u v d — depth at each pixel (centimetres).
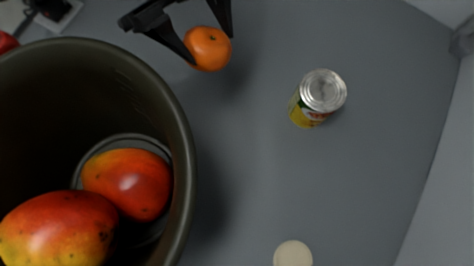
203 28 34.5
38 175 37.4
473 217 32.5
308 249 43.6
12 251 23.1
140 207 34.5
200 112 49.5
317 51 54.0
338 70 53.1
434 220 40.0
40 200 26.9
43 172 38.4
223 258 43.0
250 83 51.5
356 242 44.5
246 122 49.4
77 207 27.4
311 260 43.1
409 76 53.6
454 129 46.8
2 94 27.4
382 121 50.6
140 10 28.0
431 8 56.6
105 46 26.2
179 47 31.0
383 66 53.9
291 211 45.5
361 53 54.4
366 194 46.8
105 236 28.6
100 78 30.1
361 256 43.9
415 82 53.3
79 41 26.3
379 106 51.4
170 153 47.0
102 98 35.5
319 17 56.3
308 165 47.7
